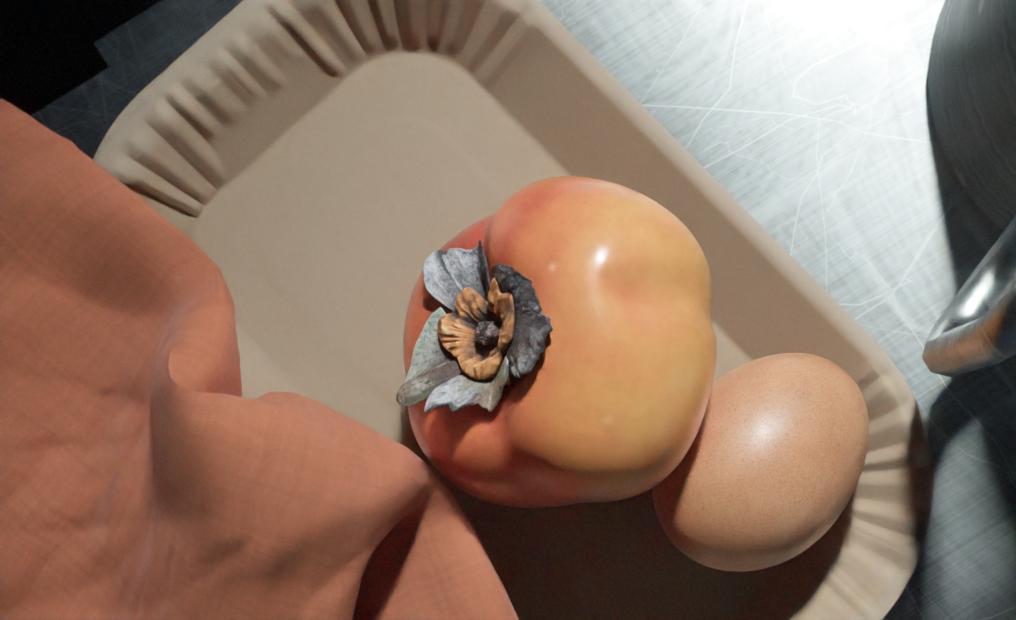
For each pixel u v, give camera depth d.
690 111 0.391
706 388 0.335
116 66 0.393
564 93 0.380
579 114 0.381
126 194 0.367
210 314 0.349
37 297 0.370
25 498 0.371
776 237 0.390
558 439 0.324
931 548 0.387
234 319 0.354
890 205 0.390
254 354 0.388
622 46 0.392
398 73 0.391
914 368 0.389
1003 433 0.388
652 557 0.387
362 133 0.391
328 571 0.338
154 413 0.332
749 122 0.391
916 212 0.390
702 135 0.391
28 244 0.369
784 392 0.352
